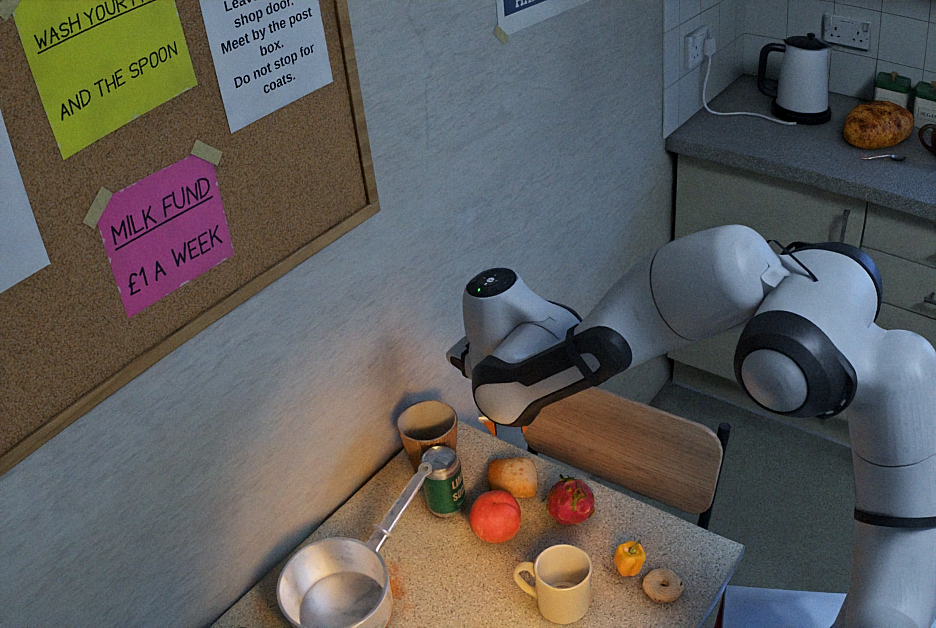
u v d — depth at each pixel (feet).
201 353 3.320
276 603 3.832
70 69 2.392
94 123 2.539
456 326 4.872
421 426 4.529
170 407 3.256
